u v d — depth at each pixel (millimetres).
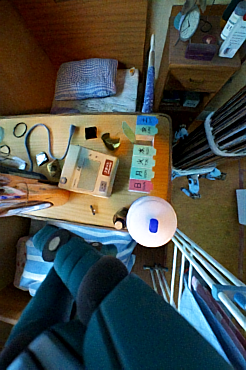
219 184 969
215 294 213
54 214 286
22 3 467
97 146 296
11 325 616
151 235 137
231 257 890
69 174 222
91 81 645
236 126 307
